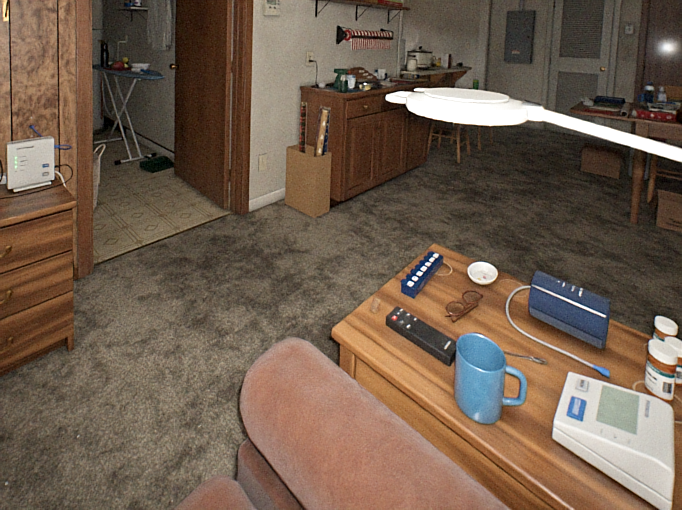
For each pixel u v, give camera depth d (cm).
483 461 61.0
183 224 240.5
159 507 97.3
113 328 154.7
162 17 350.9
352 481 52.0
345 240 228.0
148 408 122.6
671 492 49.9
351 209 269.3
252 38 251.1
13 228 126.5
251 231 234.6
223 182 260.6
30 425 116.1
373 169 290.1
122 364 138.3
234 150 255.3
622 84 474.7
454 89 65.9
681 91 316.7
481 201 290.8
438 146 428.1
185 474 104.8
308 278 191.2
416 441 56.8
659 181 348.2
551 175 353.8
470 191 309.3
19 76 162.4
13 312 128.1
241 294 177.8
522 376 61.8
